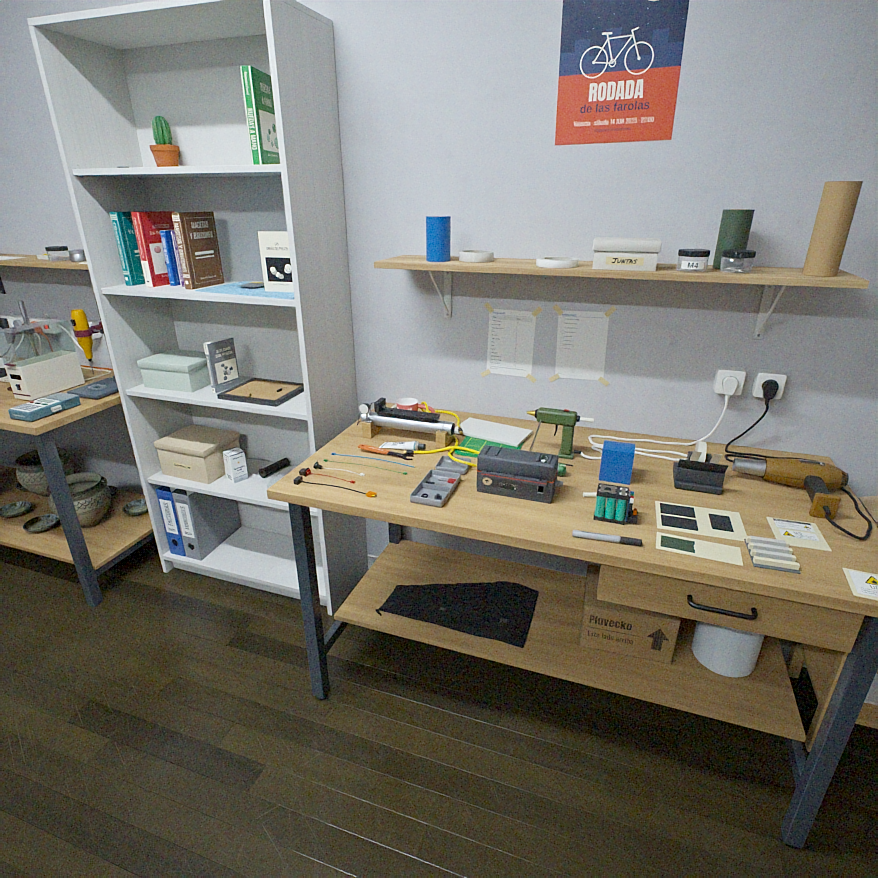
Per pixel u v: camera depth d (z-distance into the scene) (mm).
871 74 1252
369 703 1719
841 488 1398
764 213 1416
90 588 2091
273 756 1557
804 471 1372
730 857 1318
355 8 1550
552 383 1772
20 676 1818
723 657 1543
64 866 1302
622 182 1495
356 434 1729
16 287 2409
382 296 1854
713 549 1163
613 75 1410
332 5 1567
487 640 1689
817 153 1336
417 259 1632
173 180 1936
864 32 1230
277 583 2115
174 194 1956
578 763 1536
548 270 1429
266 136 1563
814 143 1331
